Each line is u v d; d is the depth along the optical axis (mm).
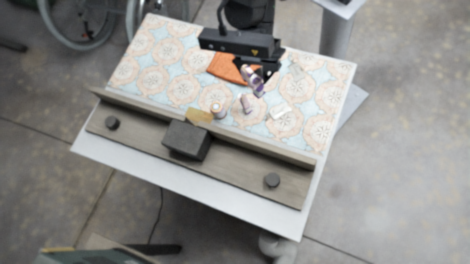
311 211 1712
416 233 1601
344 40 1284
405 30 2005
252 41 490
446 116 1780
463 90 1817
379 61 1958
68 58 2343
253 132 977
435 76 1871
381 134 1800
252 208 898
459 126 1751
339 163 1778
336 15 1137
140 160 1003
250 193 914
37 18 2526
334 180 1750
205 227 1768
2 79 2360
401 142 1768
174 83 1083
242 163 932
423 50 1939
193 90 1060
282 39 2122
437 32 1967
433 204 1635
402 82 1888
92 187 1956
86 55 2328
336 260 1613
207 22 2268
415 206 1644
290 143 946
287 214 878
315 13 2154
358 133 1821
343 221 1671
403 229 1616
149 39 1163
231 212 903
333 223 1675
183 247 1749
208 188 938
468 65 1864
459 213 1605
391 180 1706
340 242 1638
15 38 2483
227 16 539
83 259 780
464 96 1804
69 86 2252
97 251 896
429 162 1709
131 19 1677
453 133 1743
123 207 1882
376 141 1790
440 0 2041
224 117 1007
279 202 883
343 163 1775
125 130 1031
